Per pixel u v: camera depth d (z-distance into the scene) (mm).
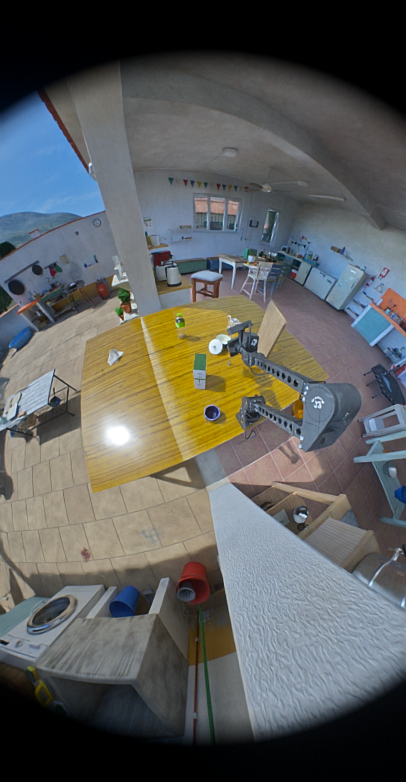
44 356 2106
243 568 218
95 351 938
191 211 2195
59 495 1034
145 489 1189
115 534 935
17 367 2014
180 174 1290
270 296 3045
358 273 1958
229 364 847
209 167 1091
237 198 2057
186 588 579
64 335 2398
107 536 912
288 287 3590
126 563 795
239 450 1389
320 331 2447
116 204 413
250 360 509
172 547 924
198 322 1064
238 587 165
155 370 839
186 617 493
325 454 1316
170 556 876
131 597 549
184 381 803
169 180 1361
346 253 2125
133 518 1039
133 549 880
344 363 2029
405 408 866
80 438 1386
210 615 517
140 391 772
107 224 1796
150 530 995
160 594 560
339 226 1766
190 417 707
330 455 1304
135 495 1152
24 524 749
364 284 2187
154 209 1904
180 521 1057
